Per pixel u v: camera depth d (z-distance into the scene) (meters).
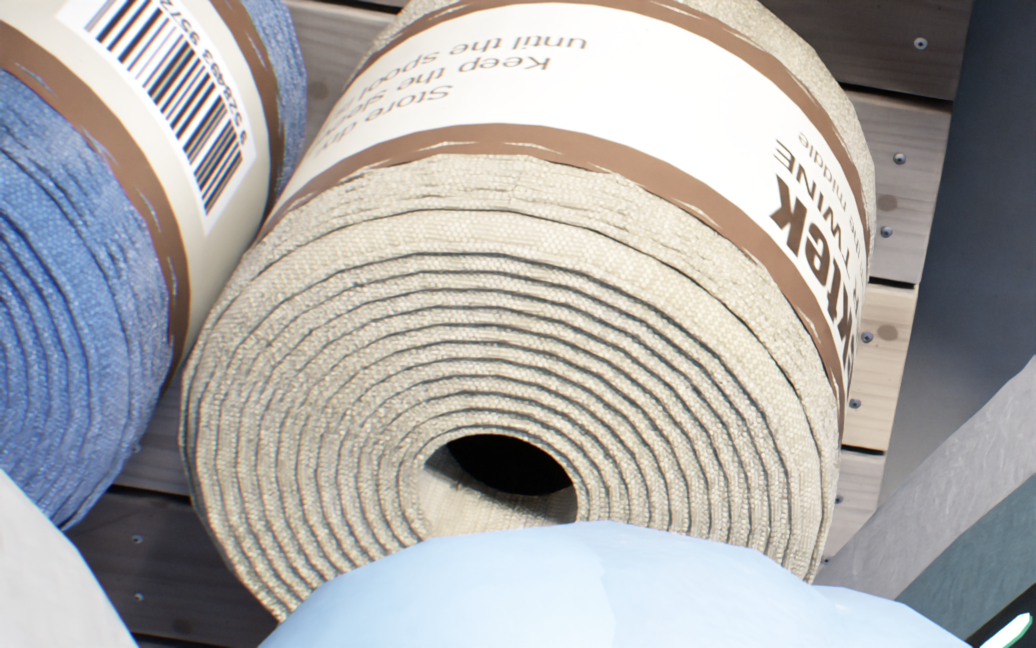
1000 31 1.152
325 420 0.852
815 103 0.987
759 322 0.836
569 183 0.830
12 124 0.817
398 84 0.916
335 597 0.064
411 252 0.808
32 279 0.825
